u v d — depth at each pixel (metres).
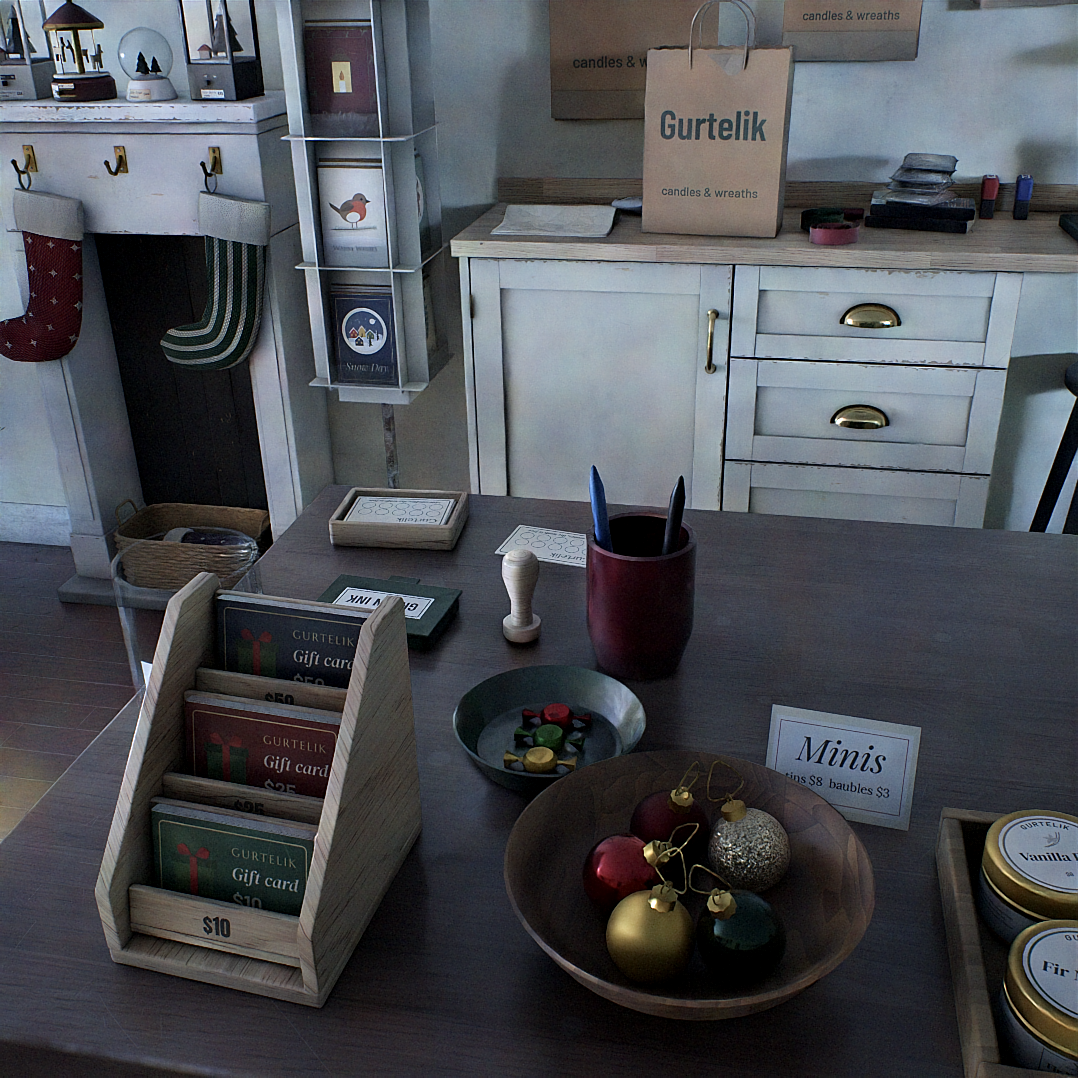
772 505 2.239
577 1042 0.521
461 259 2.145
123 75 2.498
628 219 2.248
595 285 2.115
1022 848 0.560
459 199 2.465
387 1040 0.524
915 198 2.072
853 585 0.890
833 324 2.064
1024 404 2.407
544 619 0.855
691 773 0.615
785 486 2.208
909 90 2.196
